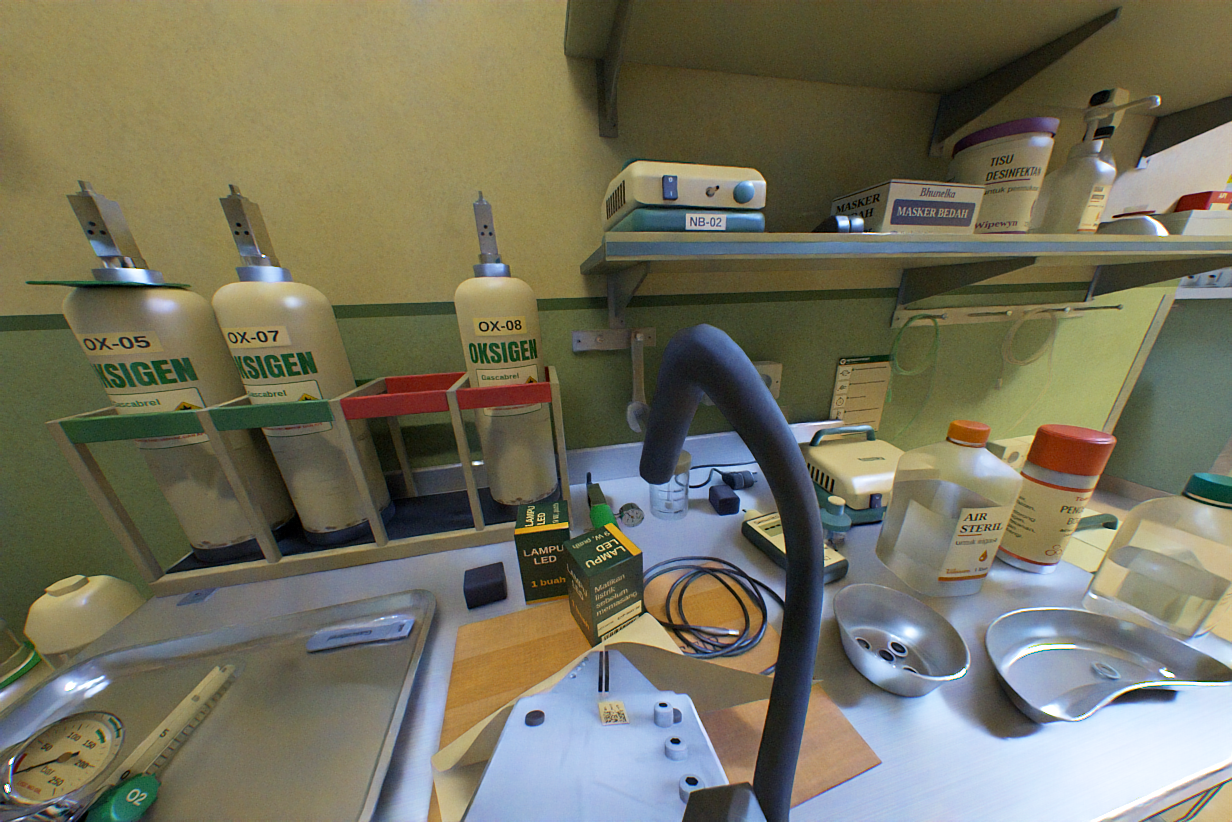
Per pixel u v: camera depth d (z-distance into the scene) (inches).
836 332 29.95
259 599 17.90
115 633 16.24
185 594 18.38
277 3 17.11
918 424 35.51
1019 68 21.60
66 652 18.73
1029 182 21.31
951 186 20.34
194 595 18.01
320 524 19.45
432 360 23.78
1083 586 16.98
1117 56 21.70
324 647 14.94
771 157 24.29
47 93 16.46
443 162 20.48
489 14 18.87
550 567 16.47
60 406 20.28
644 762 3.58
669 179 14.61
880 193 19.84
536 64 19.97
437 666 14.25
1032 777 10.42
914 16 17.99
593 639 13.92
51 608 18.38
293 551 19.50
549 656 14.34
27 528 21.86
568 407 26.93
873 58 21.10
